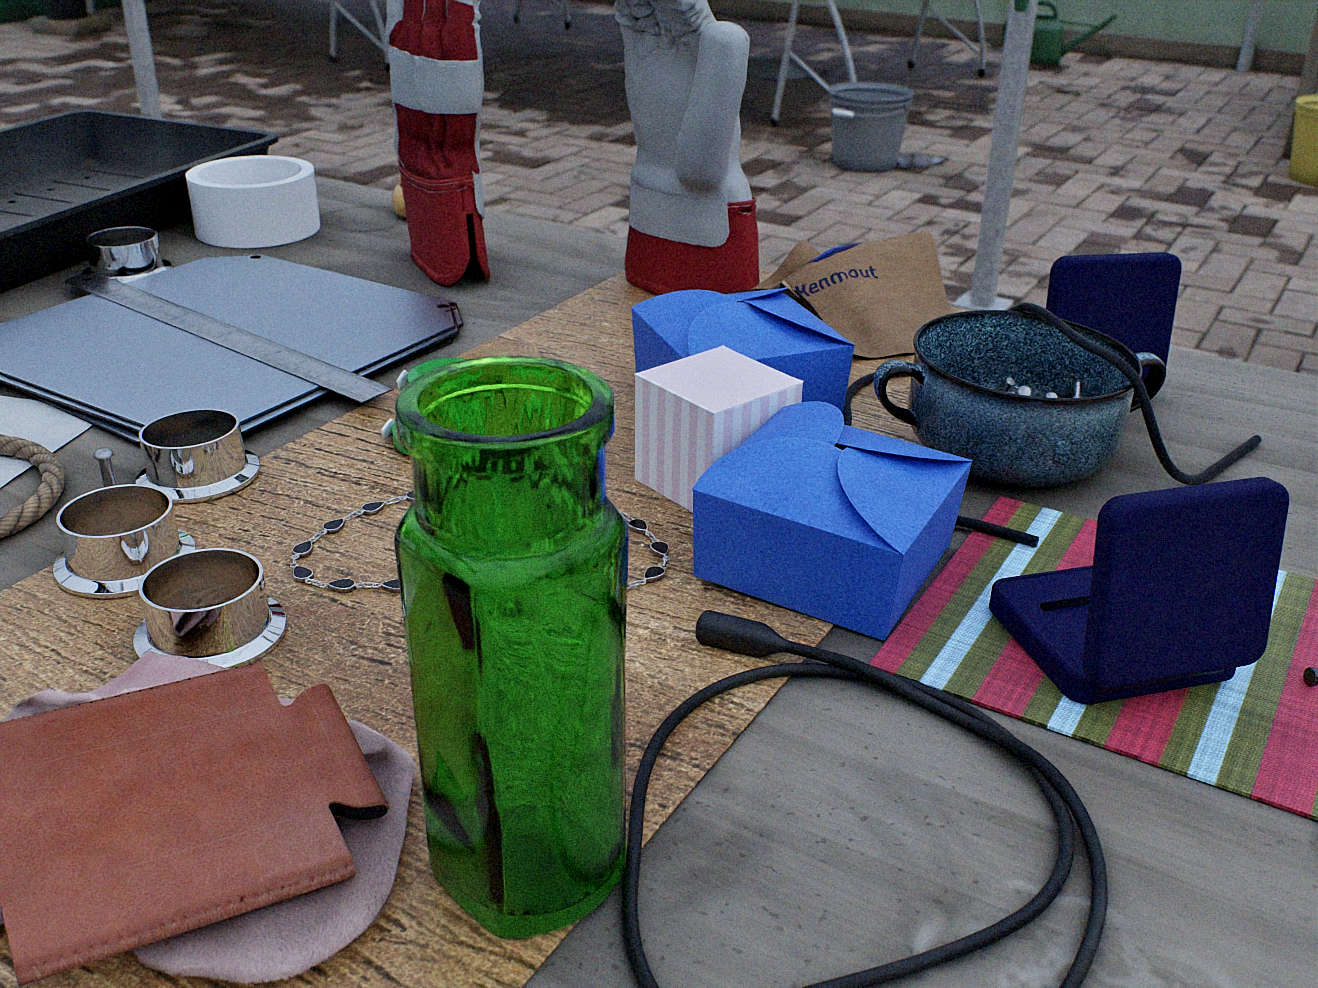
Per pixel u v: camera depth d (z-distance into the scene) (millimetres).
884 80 5686
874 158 4298
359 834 445
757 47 6357
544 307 934
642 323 782
